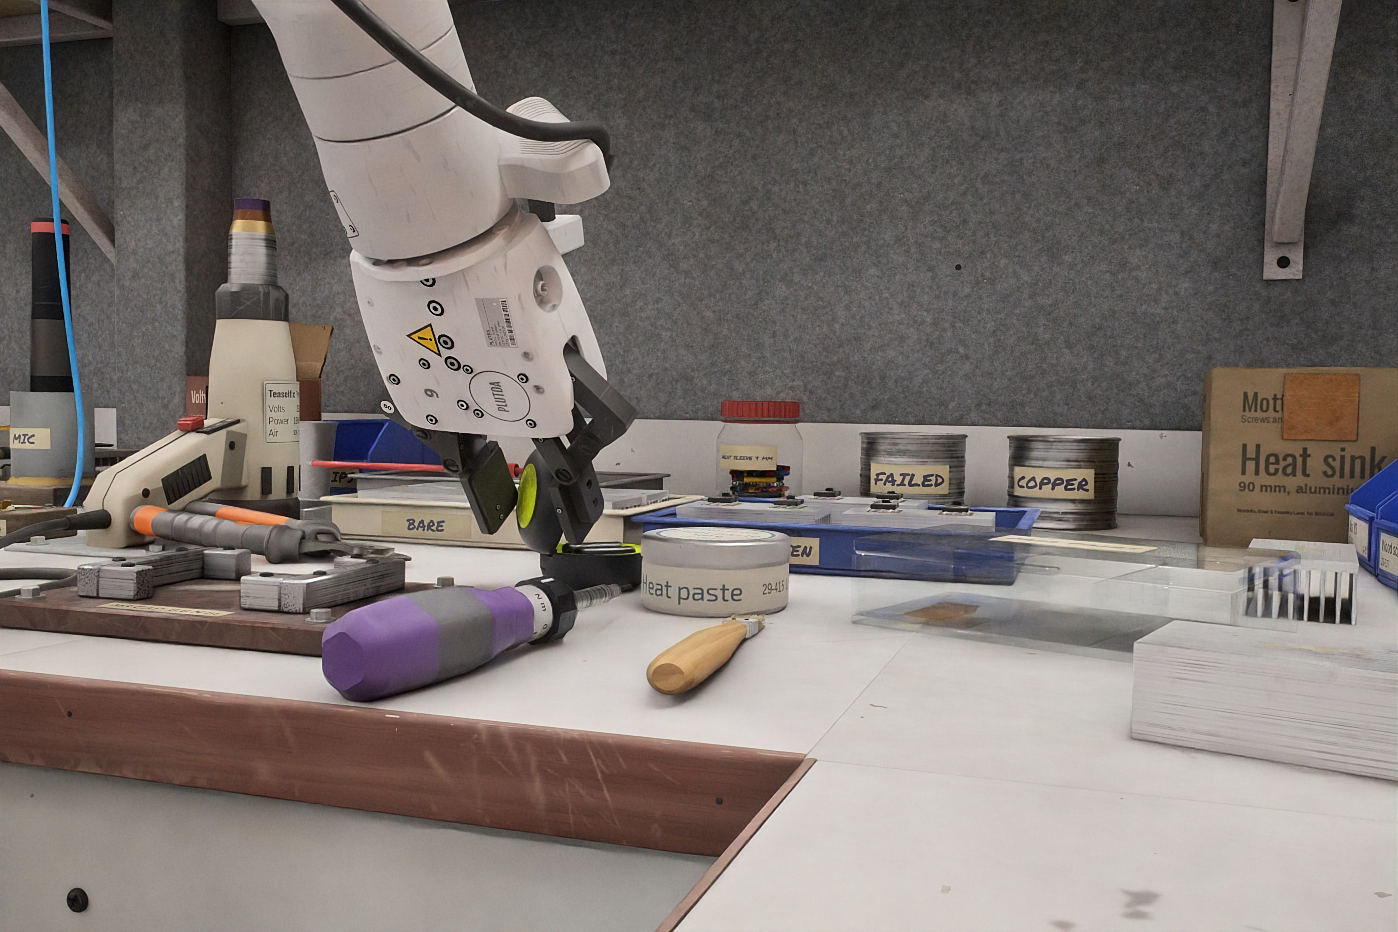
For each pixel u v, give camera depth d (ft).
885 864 0.919
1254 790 1.110
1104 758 1.203
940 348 4.047
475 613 1.499
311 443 3.828
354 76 1.583
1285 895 0.872
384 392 2.080
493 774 1.293
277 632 1.623
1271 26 3.702
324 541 2.512
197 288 4.716
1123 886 0.884
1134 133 3.834
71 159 5.110
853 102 4.099
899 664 1.619
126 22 4.673
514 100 4.479
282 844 1.426
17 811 1.548
